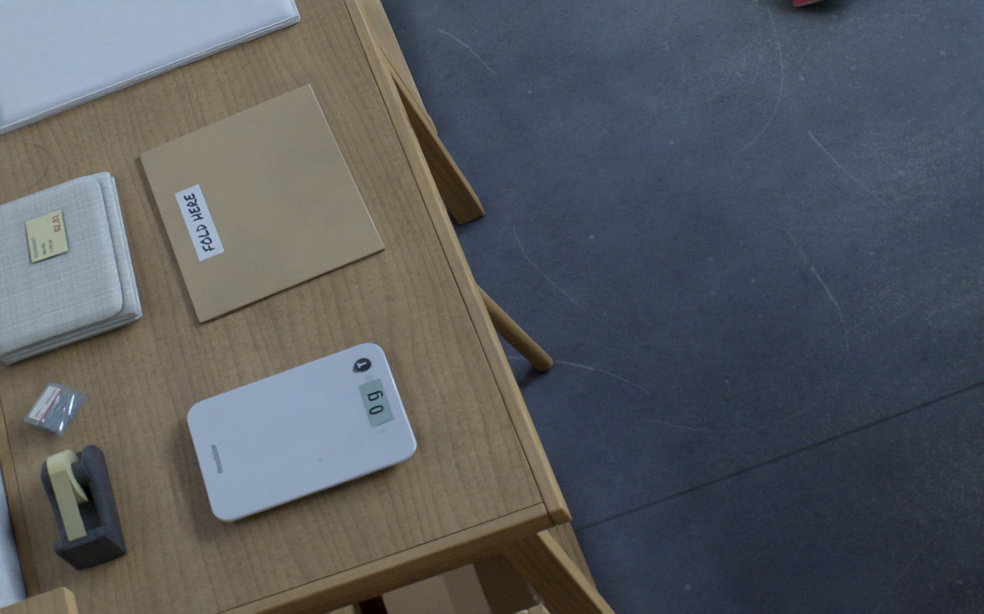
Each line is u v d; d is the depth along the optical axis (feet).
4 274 8.252
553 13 12.399
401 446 7.230
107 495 7.441
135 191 8.467
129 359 7.914
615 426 10.456
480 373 7.401
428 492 7.144
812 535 9.737
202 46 8.835
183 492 7.444
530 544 7.428
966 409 9.917
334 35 8.699
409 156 8.153
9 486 7.690
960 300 10.318
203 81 8.755
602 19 12.253
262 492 7.276
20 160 8.779
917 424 9.947
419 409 7.378
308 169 8.244
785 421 10.181
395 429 7.284
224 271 8.035
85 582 7.314
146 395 7.779
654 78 11.847
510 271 11.279
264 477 7.314
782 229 10.923
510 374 7.409
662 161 11.450
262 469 7.339
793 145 11.252
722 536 9.877
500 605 9.527
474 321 7.555
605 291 11.008
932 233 10.623
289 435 7.400
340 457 7.275
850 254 10.694
